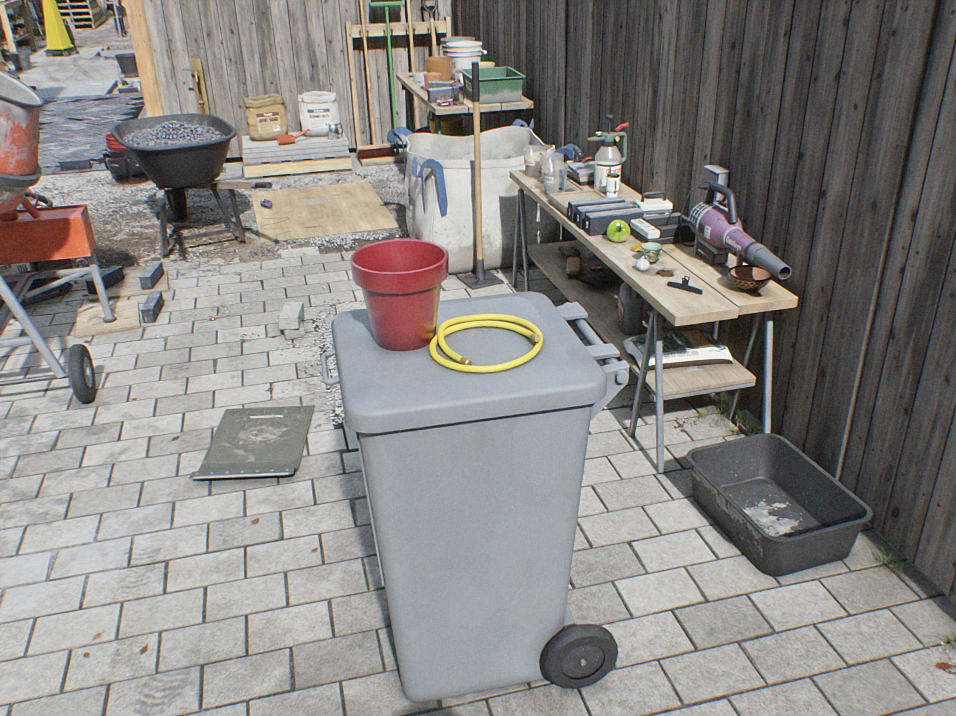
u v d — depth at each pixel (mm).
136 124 5567
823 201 2699
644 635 2367
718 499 2717
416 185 4774
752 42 2962
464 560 1960
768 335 3015
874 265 2479
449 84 5426
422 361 1835
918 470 2444
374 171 6912
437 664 2116
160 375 3834
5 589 2600
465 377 1766
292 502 2956
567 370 1793
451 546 1930
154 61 6759
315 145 6826
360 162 7219
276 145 6764
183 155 4948
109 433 3391
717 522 2774
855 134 2509
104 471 3151
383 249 1932
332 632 2411
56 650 2370
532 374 1780
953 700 2149
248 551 2728
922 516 2453
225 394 3656
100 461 3210
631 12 3859
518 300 2120
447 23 7060
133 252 5297
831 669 2250
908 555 2534
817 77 2644
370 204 6089
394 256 1945
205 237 5523
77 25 17920
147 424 3447
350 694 2210
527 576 2031
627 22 3913
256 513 2904
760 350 3181
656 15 3625
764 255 2762
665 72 3616
